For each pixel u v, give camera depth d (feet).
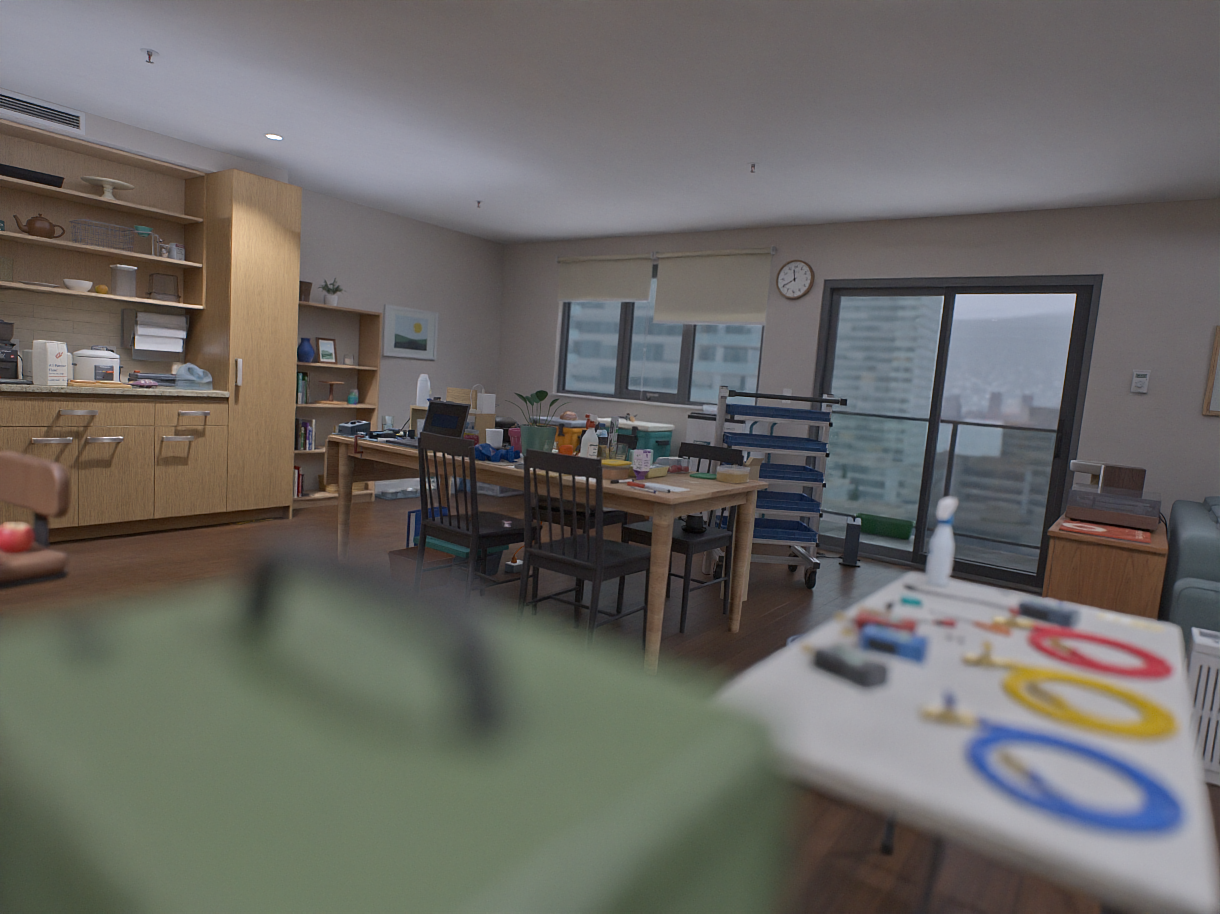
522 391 24.763
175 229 16.660
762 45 9.232
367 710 1.006
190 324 16.953
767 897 1.137
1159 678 4.188
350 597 1.068
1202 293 14.160
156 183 16.237
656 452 20.064
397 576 1.026
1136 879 2.380
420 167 16.137
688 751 0.961
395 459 12.895
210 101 12.899
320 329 19.761
